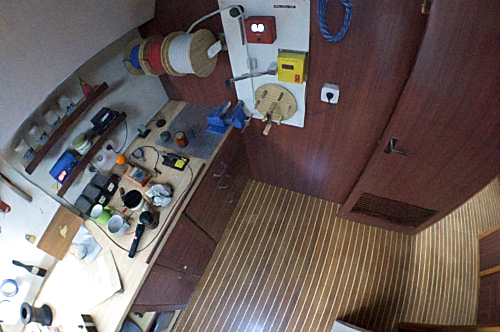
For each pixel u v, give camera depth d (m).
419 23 0.476
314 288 1.308
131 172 1.052
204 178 1.106
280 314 1.231
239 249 1.590
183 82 1.278
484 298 0.722
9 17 0.236
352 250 1.424
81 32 0.539
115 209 0.955
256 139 1.458
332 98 0.890
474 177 0.656
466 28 0.313
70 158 0.776
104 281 0.715
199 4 0.790
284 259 1.487
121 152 1.195
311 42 0.760
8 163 0.542
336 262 1.395
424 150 0.740
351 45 0.689
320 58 0.801
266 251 1.549
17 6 0.240
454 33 0.351
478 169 0.613
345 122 1.013
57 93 0.712
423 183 0.885
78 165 0.806
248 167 1.767
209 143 1.132
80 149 0.833
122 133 1.169
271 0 0.664
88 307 0.635
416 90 0.574
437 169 0.769
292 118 1.142
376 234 1.453
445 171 0.747
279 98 0.971
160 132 1.263
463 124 0.538
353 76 0.794
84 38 0.572
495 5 0.194
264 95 1.011
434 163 0.756
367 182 1.103
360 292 1.210
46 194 0.742
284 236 1.602
